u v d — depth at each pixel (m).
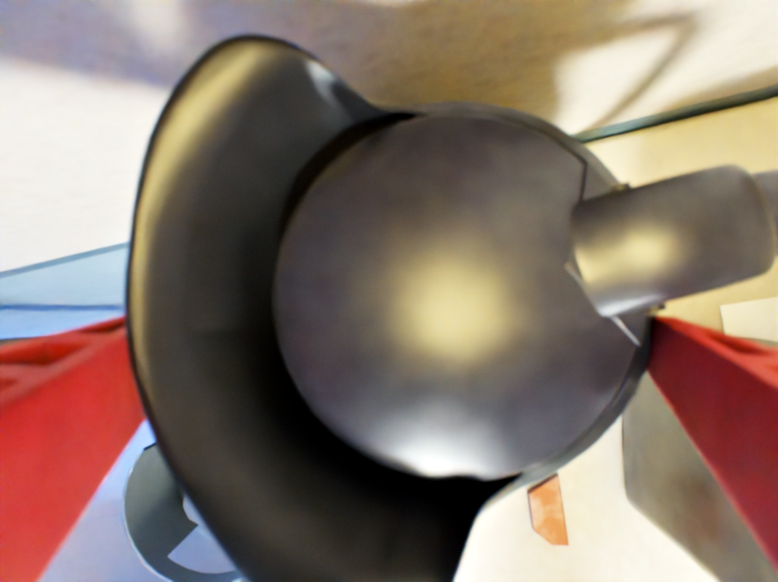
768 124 0.281
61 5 0.100
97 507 1.220
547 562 0.281
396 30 0.135
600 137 0.293
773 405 0.070
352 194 0.097
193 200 0.090
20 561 0.064
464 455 0.096
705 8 0.163
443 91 0.181
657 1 0.152
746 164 0.281
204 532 0.766
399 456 0.096
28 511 0.065
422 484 0.104
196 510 0.084
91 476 0.078
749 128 0.281
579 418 0.097
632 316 0.098
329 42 0.134
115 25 0.109
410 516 0.097
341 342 0.095
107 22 0.108
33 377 0.069
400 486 0.103
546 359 0.094
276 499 0.089
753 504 0.074
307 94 0.095
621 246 0.093
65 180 0.184
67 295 0.411
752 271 0.095
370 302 0.094
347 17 0.125
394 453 0.096
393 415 0.095
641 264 0.093
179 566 0.649
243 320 0.101
